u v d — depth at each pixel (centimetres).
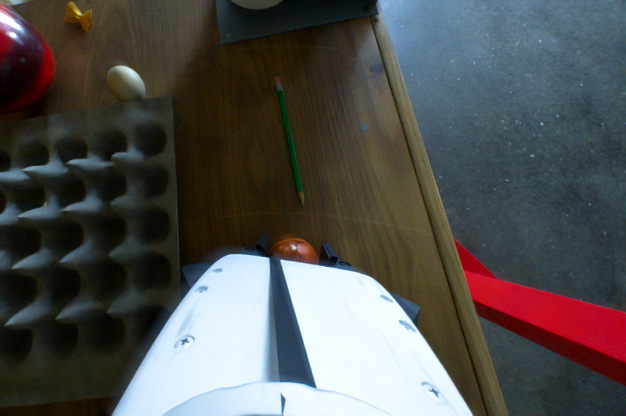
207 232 23.1
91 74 28.3
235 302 7.6
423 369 5.9
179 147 25.3
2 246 22.1
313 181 23.3
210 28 28.3
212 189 24.0
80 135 23.9
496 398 18.4
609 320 40.8
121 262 19.7
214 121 25.6
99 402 20.7
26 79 22.9
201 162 24.7
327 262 16.2
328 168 23.4
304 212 22.7
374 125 24.0
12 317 18.8
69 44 29.6
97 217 22.1
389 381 5.2
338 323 7.0
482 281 68.1
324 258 17.7
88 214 21.3
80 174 21.9
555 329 45.6
